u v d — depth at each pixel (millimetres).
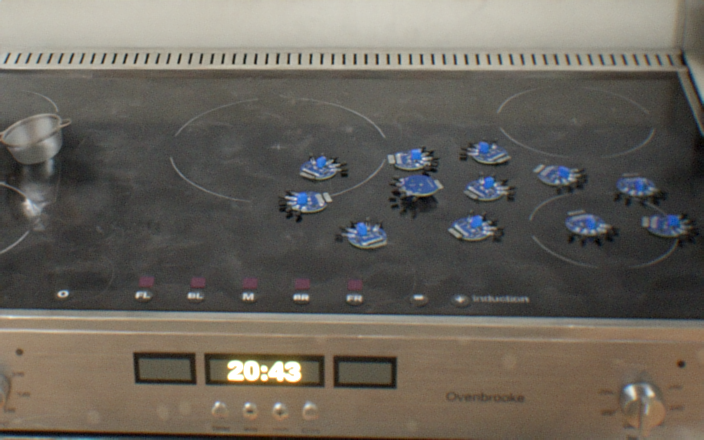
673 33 2037
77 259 1660
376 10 2056
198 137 1889
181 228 1708
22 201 1770
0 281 1628
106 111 1957
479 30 2056
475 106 1935
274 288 1600
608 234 1662
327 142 1867
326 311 1561
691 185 1751
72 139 1896
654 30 2038
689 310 1541
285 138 1879
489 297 1572
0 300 1597
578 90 1964
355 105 1948
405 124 1900
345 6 2057
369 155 1836
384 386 1575
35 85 2028
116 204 1757
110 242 1688
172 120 1930
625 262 1620
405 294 1582
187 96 1986
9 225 1725
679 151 1819
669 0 2018
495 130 1879
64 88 2018
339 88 1991
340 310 1561
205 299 1586
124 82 2027
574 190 1750
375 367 1565
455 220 1703
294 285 1603
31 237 1702
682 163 1795
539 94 1958
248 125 1912
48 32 2106
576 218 1690
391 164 1815
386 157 1830
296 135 1885
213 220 1720
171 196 1769
